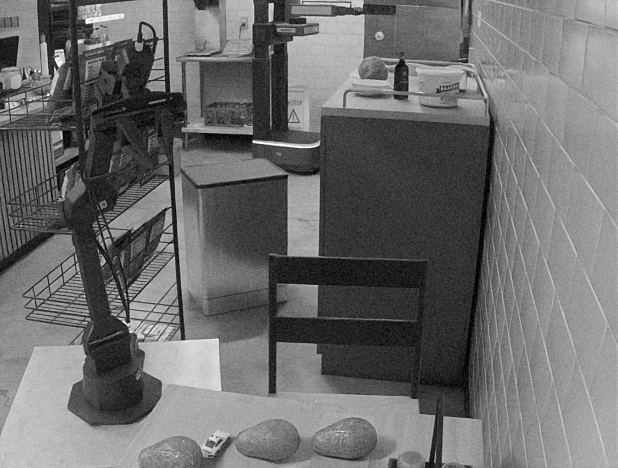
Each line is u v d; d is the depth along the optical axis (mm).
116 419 1316
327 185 2370
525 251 1366
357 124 2268
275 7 5244
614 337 678
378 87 2456
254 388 2569
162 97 1006
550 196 1121
